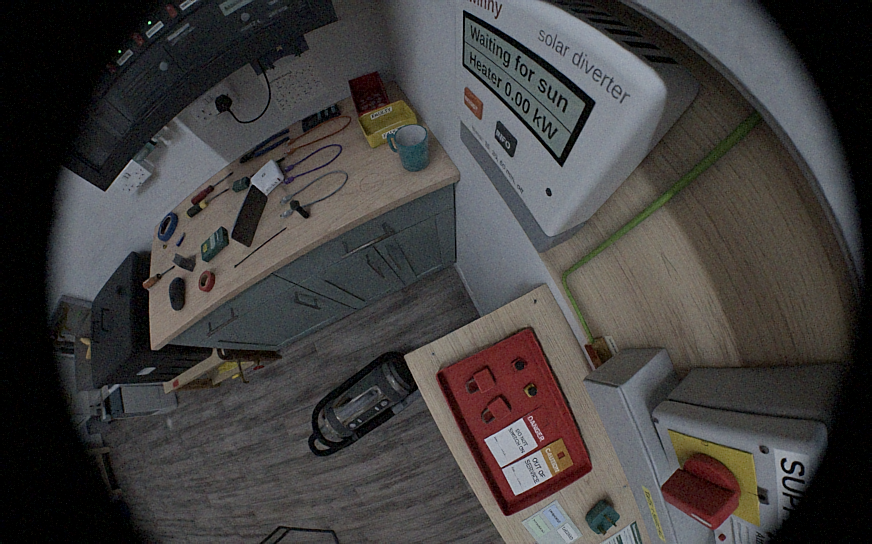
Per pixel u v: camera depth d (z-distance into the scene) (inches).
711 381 4.76
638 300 8.07
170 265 21.21
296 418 45.99
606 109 3.72
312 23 9.06
